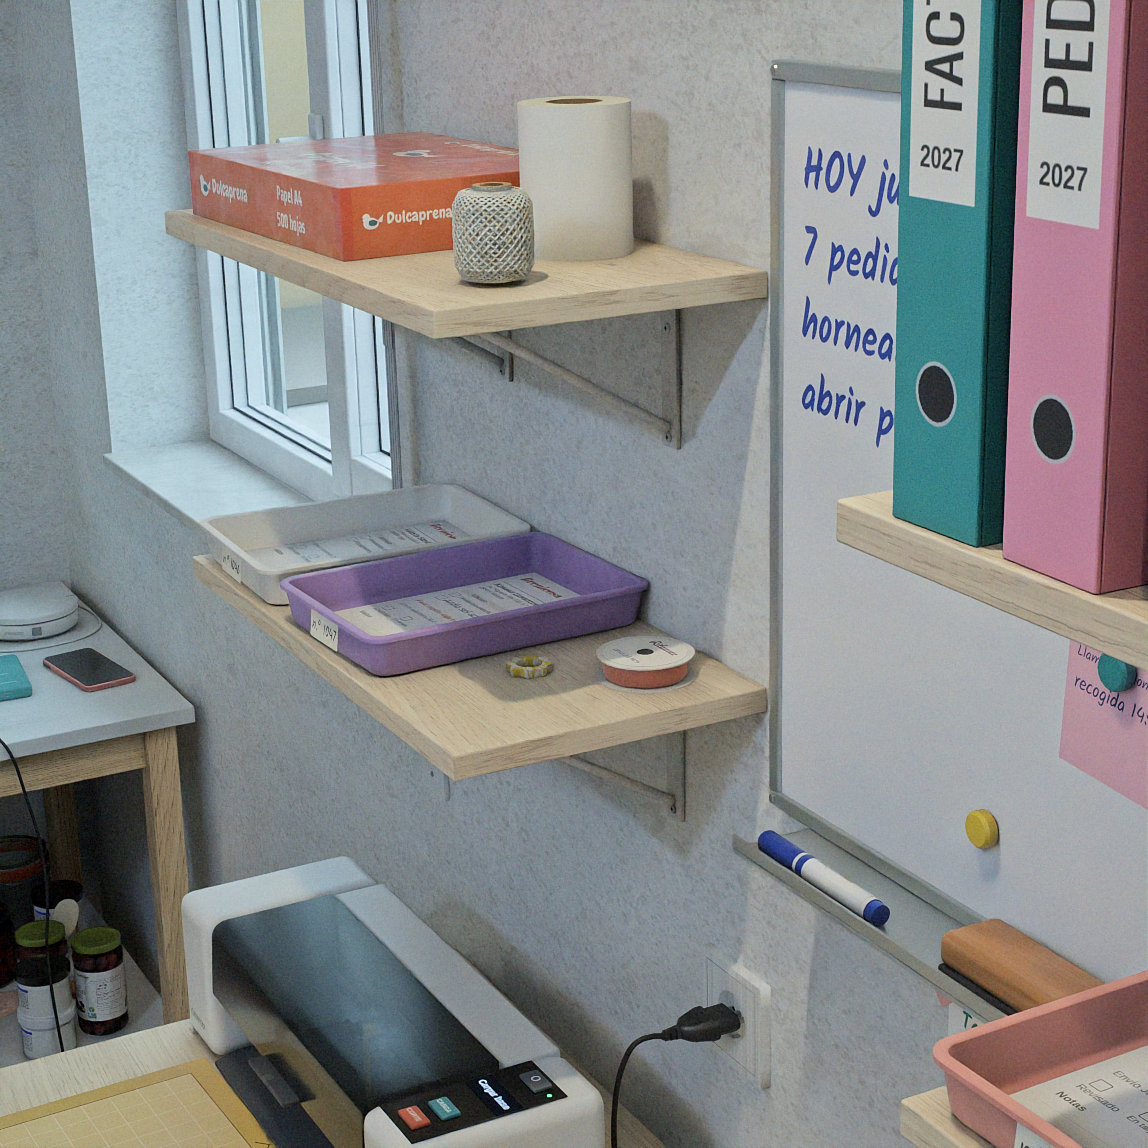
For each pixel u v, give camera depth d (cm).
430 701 156.2
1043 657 127.5
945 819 138.9
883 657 142.1
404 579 178.1
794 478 148.0
